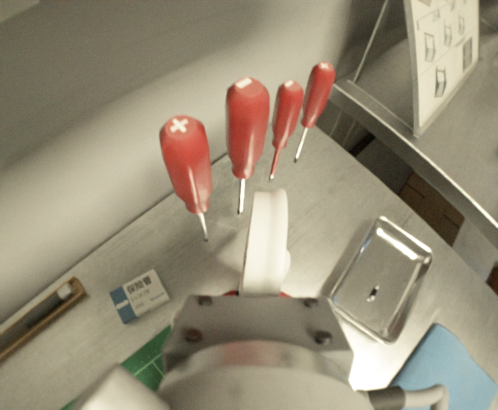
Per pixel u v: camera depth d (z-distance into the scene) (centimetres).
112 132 30.2
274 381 5.8
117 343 29.3
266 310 10.8
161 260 34.3
